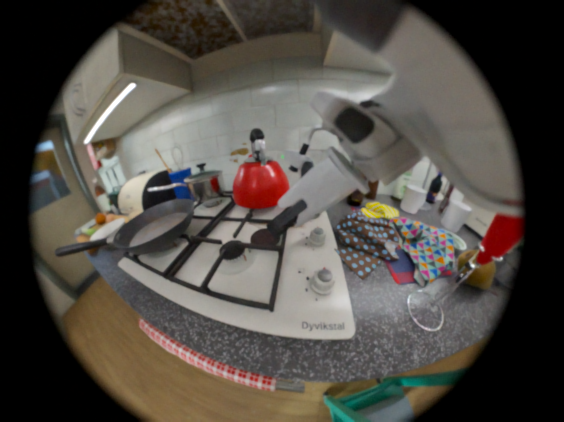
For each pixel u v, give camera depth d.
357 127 0.080
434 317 0.102
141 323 0.222
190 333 0.133
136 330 0.574
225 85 0.412
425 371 0.266
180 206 0.368
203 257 0.265
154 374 0.358
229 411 0.286
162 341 0.202
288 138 0.504
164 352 0.510
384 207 0.371
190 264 0.246
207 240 0.258
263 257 0.264
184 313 0.158
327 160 0.123
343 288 0.188
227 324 0.152
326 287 0.171
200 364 0.178
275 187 0.351
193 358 0.185
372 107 0.077
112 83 0.151
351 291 0.186
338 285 0.194
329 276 0.176
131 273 0.203
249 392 0.394
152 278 0.203
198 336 0.131
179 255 0.246
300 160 0.167
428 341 0.080
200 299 0.180
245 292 0.196
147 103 0.368
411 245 0.235
